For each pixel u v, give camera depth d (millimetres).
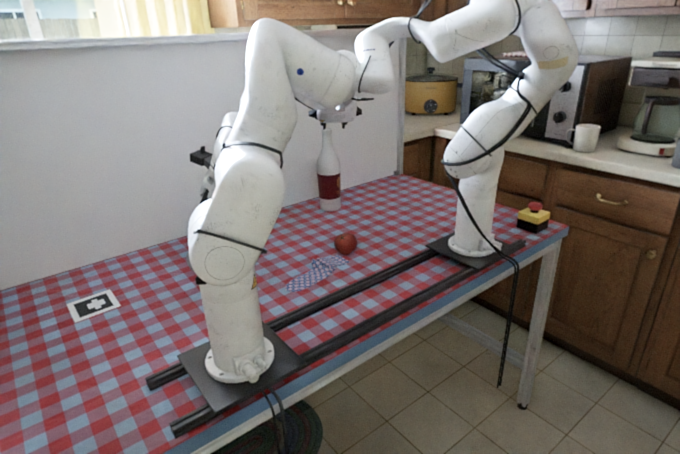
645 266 1536
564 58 847
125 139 1194
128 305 1044
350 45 1555
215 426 725
